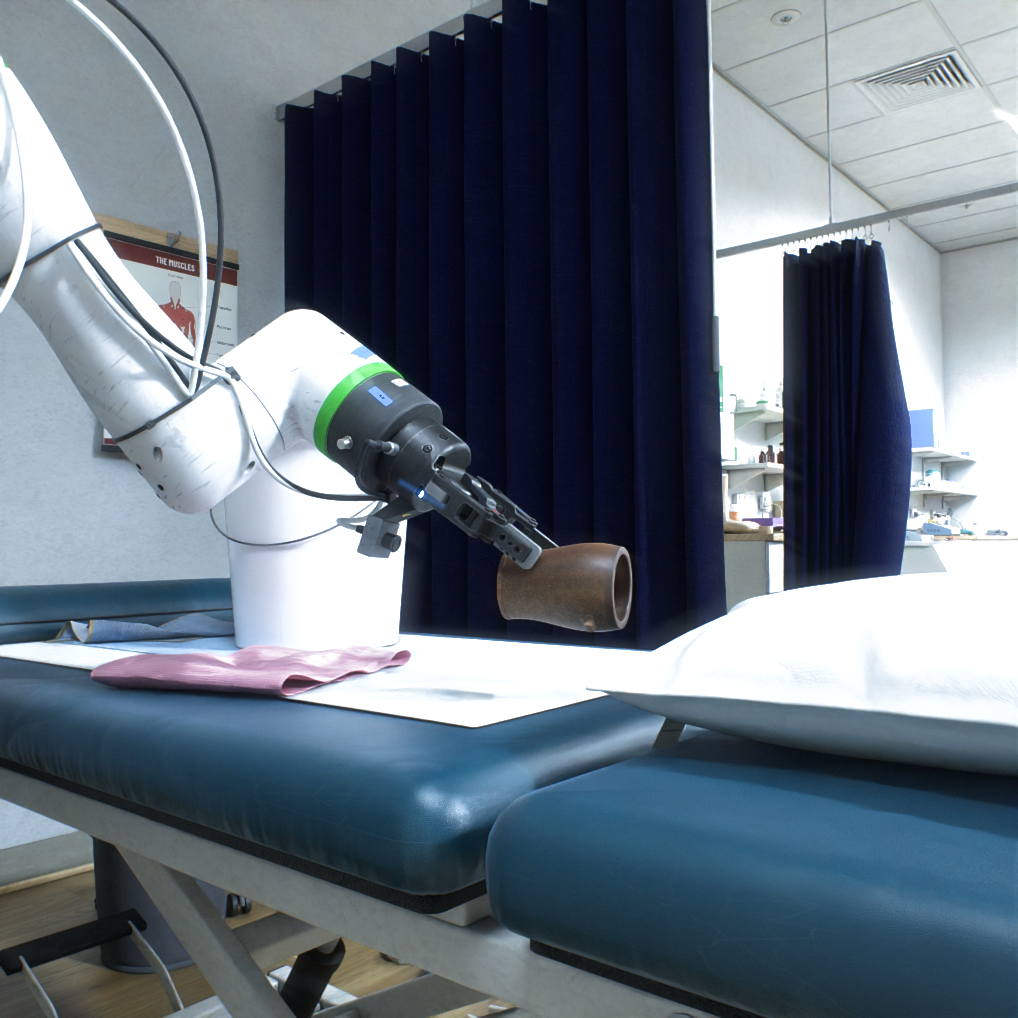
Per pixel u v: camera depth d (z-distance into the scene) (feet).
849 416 13.389
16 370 7.874
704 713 1.901
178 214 9.083
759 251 19.177
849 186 23.350
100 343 2.516
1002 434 28.127
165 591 5.017
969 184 23.792
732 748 2.030
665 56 7.081
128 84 8.723
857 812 1.527
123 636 4.251
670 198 7.061
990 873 1.251
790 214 20.460
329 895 2.267
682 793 1.662
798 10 15.947
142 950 5.104
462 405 8.250
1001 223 26.734
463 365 8.274
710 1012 1.442
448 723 2.354
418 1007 4.214
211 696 2.803
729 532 15.560
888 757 1.753
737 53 17.350
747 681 1.840
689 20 6.680
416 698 2.681
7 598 4.372
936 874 1.259
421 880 1.782
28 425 7.936
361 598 3.884
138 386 2.560
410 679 3.043
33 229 2.392
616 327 7.131
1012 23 16.361
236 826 2.134
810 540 13.709
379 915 2.152
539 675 3.135
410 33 11.608
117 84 8.639
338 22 10.716
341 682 2.991
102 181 8.502
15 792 3.410
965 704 1.572
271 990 3.049
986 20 16.265
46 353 8.071
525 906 1.580
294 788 2.004
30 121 2.386
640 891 1.441
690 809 1.570
